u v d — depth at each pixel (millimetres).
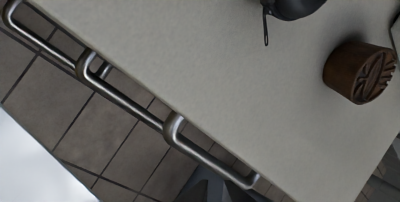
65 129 1238
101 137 1341
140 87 1366
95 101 1269
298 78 430
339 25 441
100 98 1277
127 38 269
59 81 1161
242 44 348
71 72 1175
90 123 1290
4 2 983
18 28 777
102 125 1325
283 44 388
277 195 2357
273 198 2339
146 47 283
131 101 714
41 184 287
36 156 275
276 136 447
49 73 1132
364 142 630
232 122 384
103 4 248
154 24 279
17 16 1015
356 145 614
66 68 1160
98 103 1280
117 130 1375
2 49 1023
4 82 1060
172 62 304
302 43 408
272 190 2291
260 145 433
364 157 657
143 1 266
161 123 782
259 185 2170
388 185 1006
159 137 1521
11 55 1044
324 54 445
